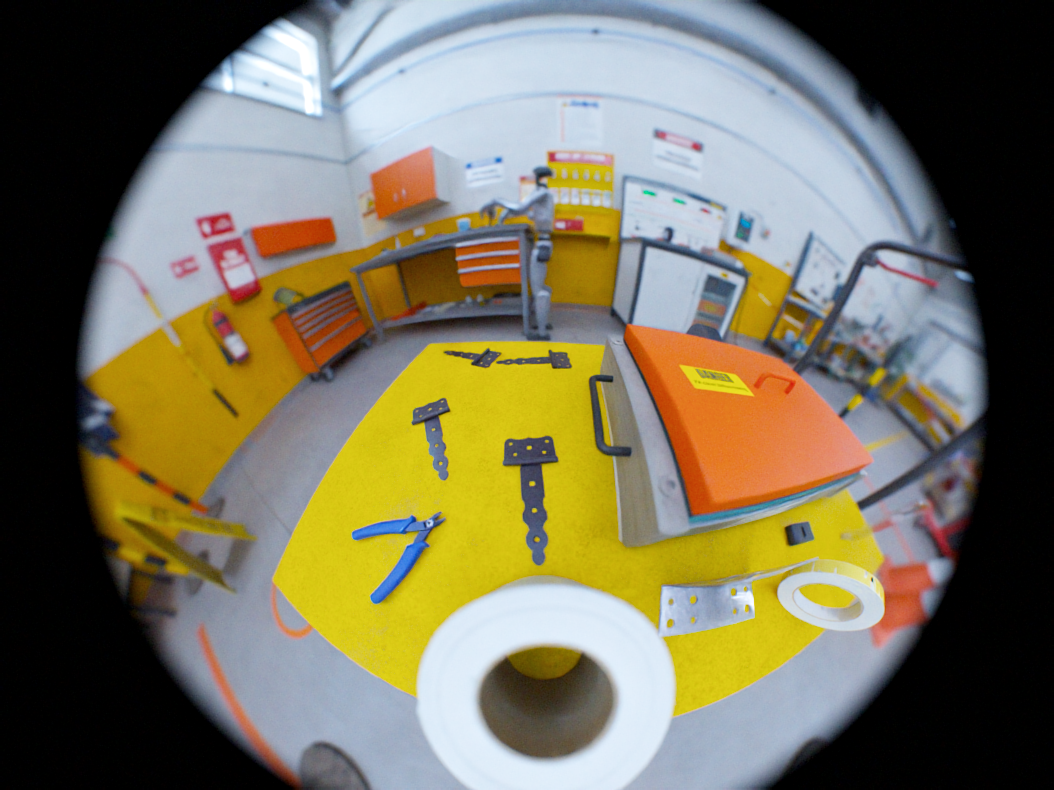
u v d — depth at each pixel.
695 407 0.158
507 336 1.618
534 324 1.809
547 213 0.913
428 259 1.789
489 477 0.250
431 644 0.053
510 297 1.668
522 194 1.273
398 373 1.281
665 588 0.125
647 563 0.153
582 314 2.039
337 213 1.028
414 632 0.097
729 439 0.125
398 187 0.991
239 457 0.529
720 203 0.894
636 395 0.218
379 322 2.237
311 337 0.989
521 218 1.470
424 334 1.818
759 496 0.085
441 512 0.204
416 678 0.058
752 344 1.782
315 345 1.027
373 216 1.328
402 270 1.867
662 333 0.293
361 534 0.161
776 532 0.121
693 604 0.102
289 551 0.114
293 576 0.092
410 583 0.139
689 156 0.682
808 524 0.091
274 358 0.873
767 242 0.917
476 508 0.217
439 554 0.170
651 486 0.140
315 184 0.612
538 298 1.287
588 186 1.160
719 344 0.279
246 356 0.569
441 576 0.151
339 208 1.018
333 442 0.790
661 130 0.584
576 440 0.292
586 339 1.545
